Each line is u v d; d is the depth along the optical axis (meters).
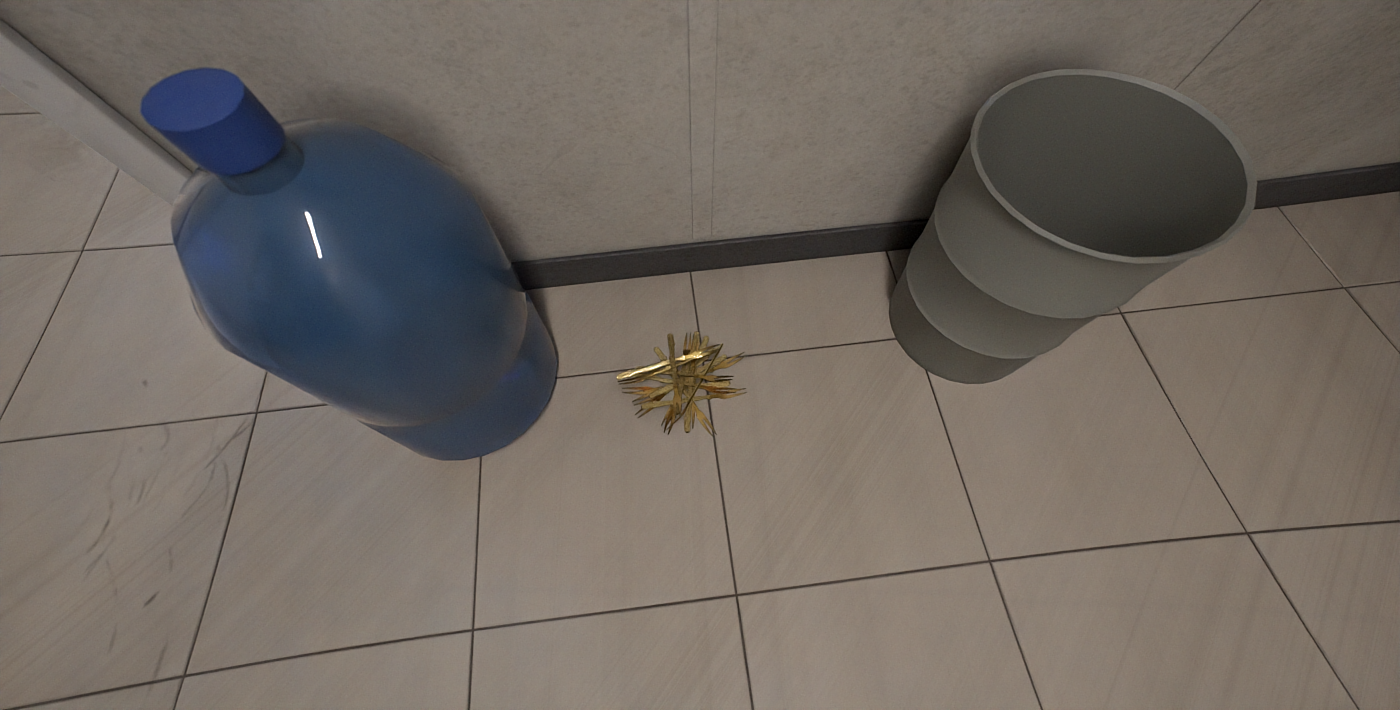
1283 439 0.769
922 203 0.817
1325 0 0.604
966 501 0.735
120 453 0.777
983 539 0.716
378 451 0.773
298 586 0.699
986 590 0.688
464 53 0.523
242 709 0.644
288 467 0.765
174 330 0.861
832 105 0.633
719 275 0.894
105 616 0.689
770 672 0.652
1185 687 0.645
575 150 0.646
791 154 0.695
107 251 0.926
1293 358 0.821
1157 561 0.702
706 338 0.834
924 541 0.714
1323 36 0.645
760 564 0.704
